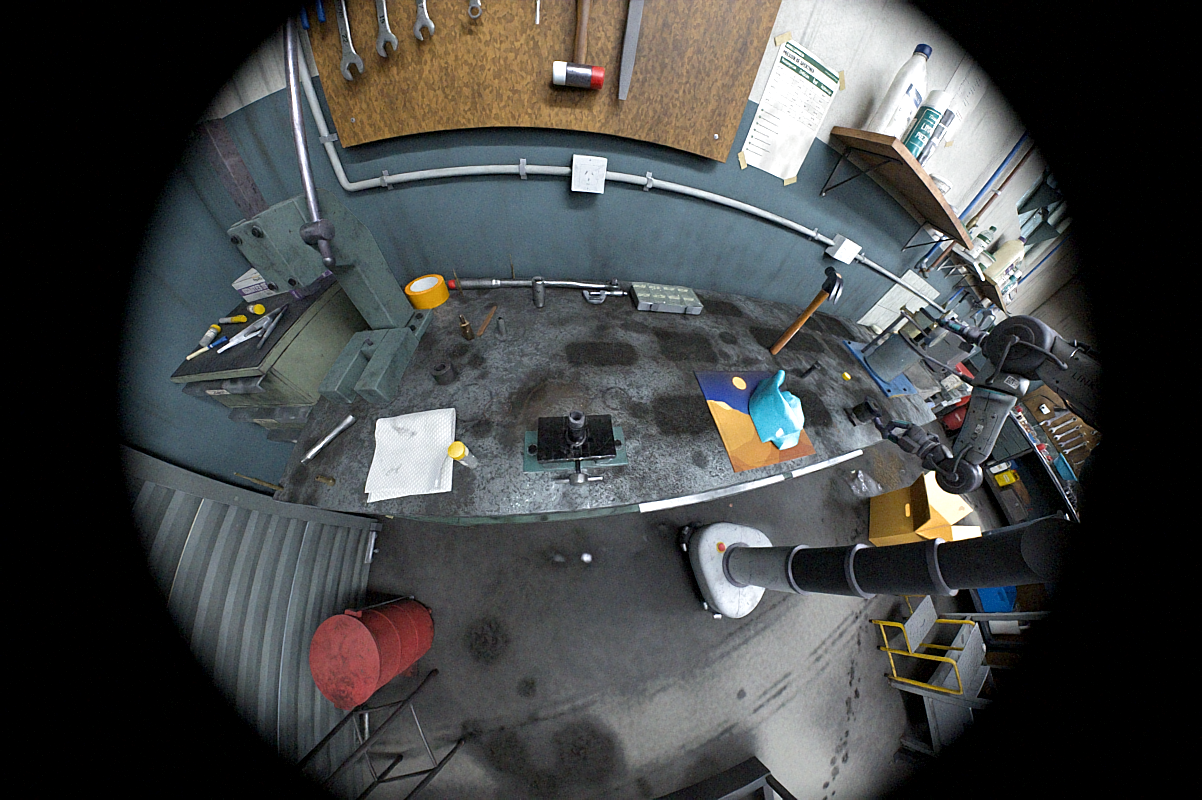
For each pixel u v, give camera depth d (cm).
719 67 25.5
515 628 73.7
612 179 46.0
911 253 62.4
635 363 49.7
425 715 44.3
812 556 47.2
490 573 85.3
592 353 49.7
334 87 16.2
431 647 61.7
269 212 12.4
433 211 45.3
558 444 30.6
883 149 26.8
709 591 73.8
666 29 20.5
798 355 63.0
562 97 29.8
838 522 115.6
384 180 34.6
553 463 31.9
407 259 53.4
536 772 38.7
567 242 59.8
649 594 88.9
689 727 53.8
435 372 37.2
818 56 21.1
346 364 33.2
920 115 19.7
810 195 49.6
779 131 36.6
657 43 22.6
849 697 53.3
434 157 35.6
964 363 183.9
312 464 26.0
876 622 73.0
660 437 39.8
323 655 29.7
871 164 37.9
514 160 40.5
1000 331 13.2
